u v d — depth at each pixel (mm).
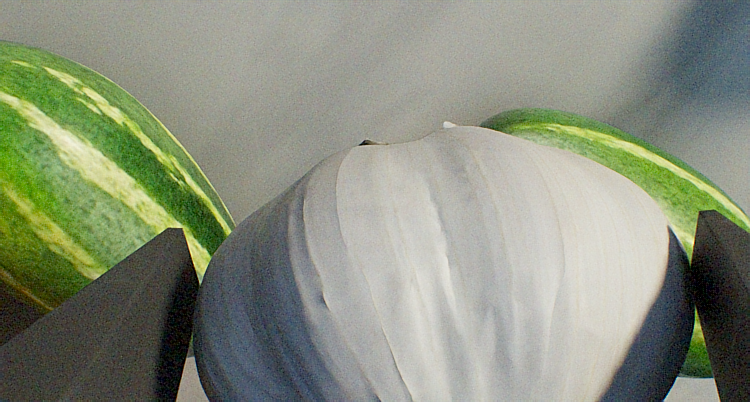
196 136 224
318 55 220
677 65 232
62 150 182
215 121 223
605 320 100
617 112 235
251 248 110
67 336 99
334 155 117
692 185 213
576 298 98
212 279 111
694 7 226
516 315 97
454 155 108
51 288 191
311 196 106
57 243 185
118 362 101
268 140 226
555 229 100
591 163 116
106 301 104
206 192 205
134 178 189
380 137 229
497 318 98
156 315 110
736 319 101
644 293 105
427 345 98
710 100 237
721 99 237
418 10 218
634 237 108
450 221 101
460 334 98
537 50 226
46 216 182
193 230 199
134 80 216
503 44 224
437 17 220
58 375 93
